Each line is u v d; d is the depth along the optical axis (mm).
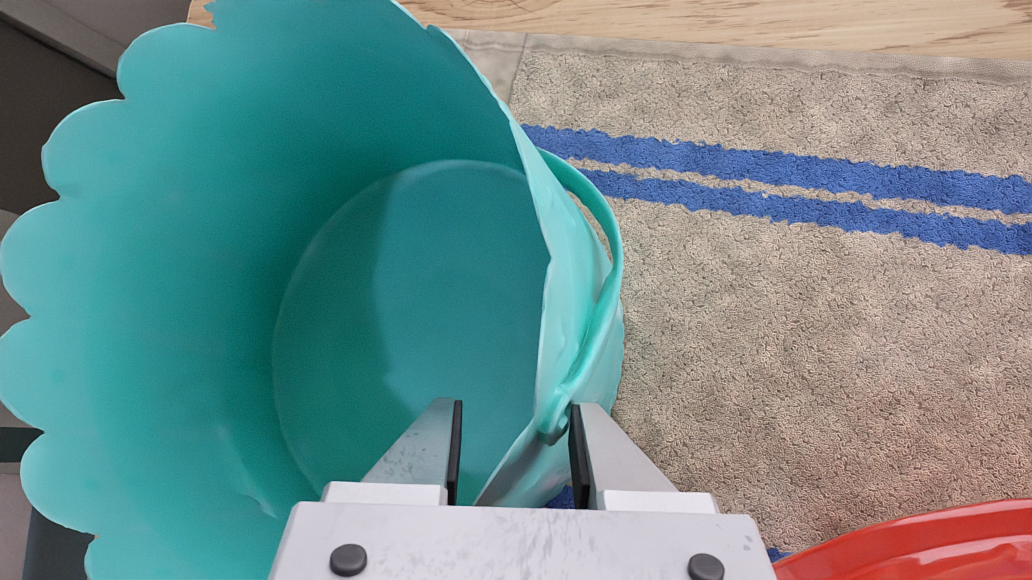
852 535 200
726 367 292
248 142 309
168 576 236
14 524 1440
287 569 129
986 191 272
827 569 200
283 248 357
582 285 234
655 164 316
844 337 280
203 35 259
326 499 158
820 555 202
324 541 134
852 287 282
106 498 253
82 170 272
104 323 289
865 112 291
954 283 270
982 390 262
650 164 317
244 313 348
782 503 277
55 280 273
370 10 239
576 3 347
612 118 327
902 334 273
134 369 296
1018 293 263
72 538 793
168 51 261
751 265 296
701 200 307
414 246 346
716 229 303
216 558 257
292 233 356
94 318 286
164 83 270
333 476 339
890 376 272
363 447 336
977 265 269
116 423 279
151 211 299
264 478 315
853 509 269
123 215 290
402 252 348
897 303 276
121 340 294
